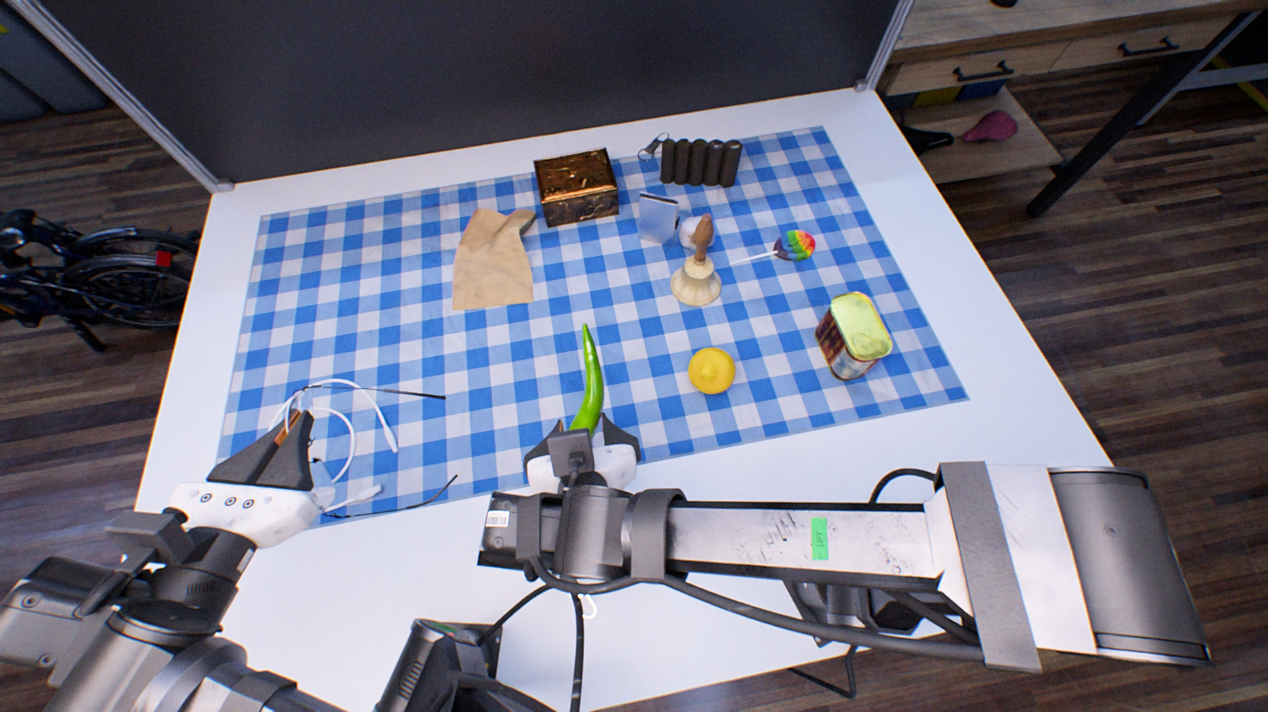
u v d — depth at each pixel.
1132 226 1.957
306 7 0.716
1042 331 1.764
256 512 0.391
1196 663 0.201
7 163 2.314
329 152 0.925
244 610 0.616
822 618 0.566
